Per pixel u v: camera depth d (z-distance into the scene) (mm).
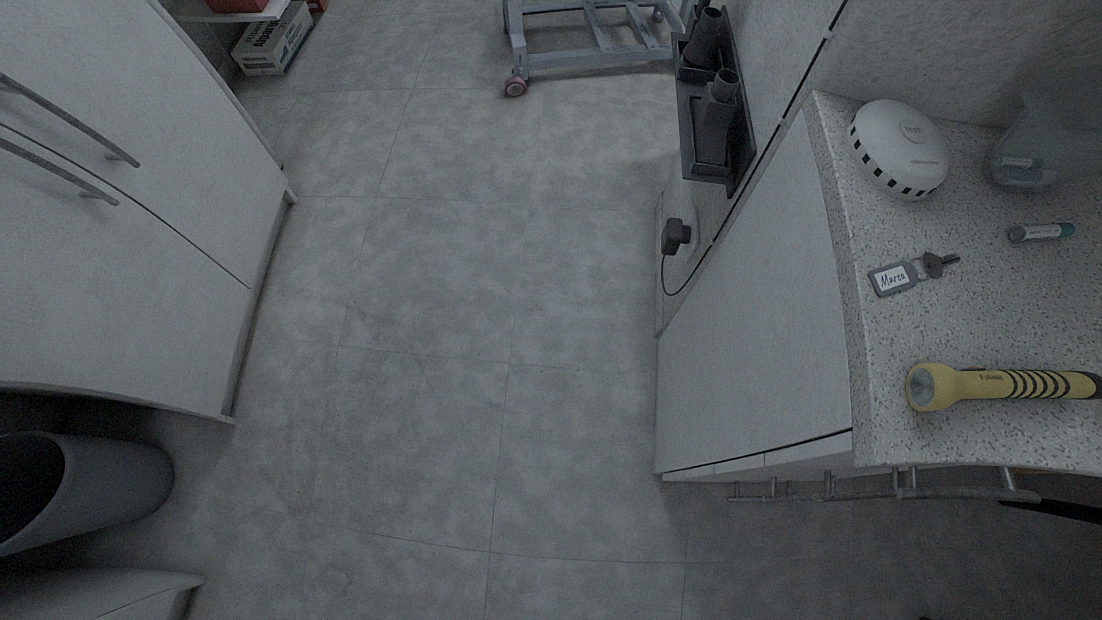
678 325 989
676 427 919
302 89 1526
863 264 348
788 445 447
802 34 431
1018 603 976
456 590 989
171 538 988
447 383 1165
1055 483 1079
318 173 1385
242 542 995
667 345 1083
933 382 282
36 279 600
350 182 1372
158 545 981
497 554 1024
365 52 1591
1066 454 294
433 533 1036
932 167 349
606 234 1320
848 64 384
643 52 1456
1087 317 336
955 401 284
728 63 673
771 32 516
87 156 646
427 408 1141
